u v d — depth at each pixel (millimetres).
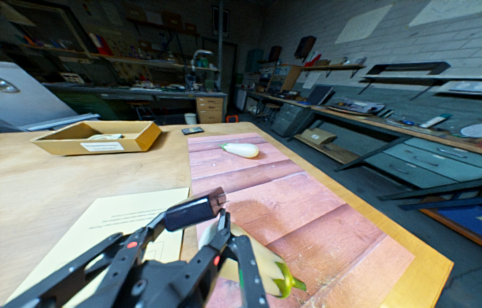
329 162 1554
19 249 169
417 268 190
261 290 55
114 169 317
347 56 1433
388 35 1128
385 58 1173
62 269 64
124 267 62
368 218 259
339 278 171
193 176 319
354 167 1504
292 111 1748
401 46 1076
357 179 1302
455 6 838
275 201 274
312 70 1845
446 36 890
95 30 1986
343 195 310
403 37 1057
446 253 746
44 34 1921
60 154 329
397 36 1084
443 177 776
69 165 315
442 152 760
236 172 348
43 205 223
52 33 1936
